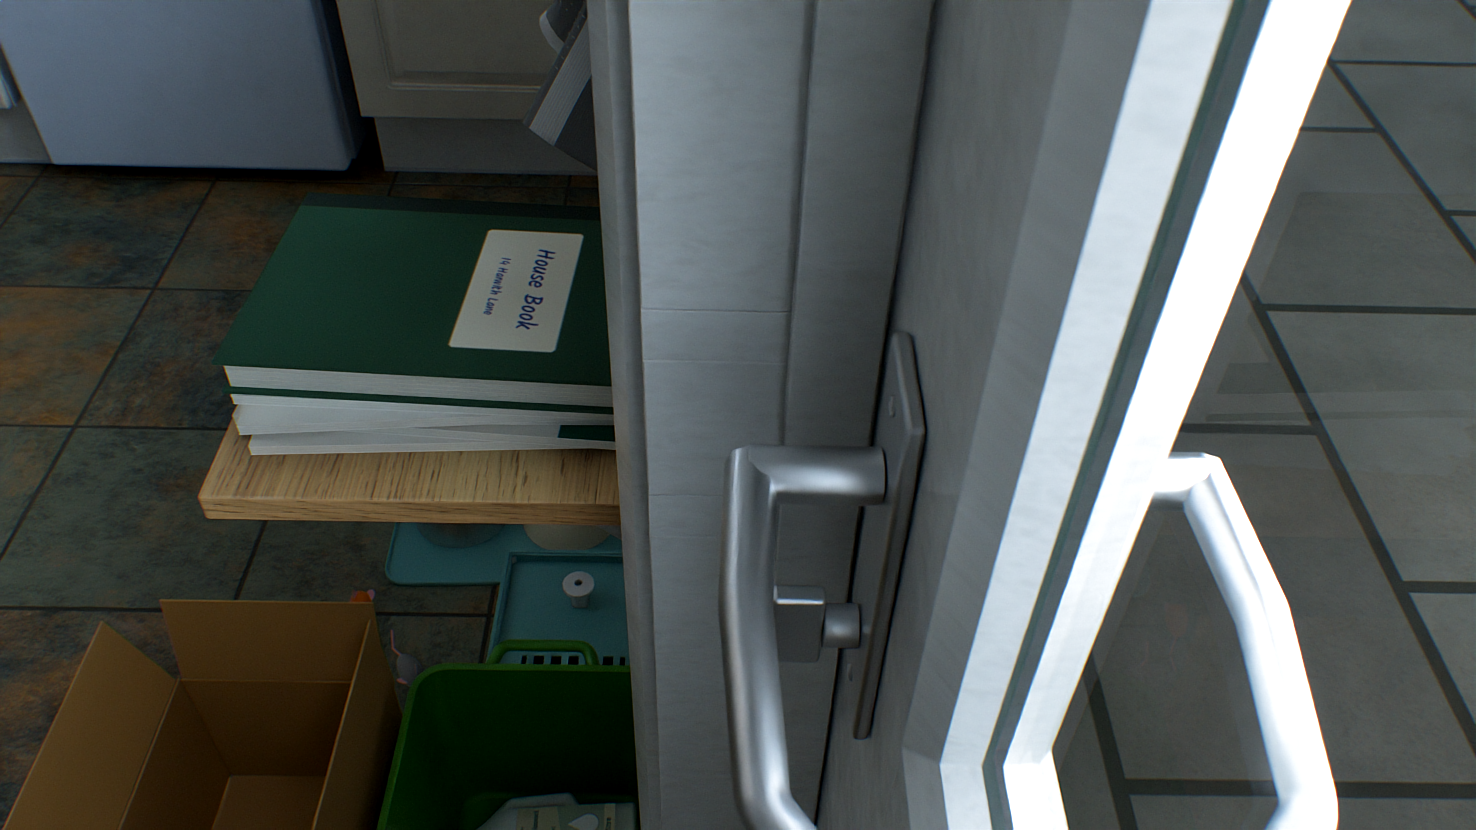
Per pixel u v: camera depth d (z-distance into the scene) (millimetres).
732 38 326
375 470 624
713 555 480
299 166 2191
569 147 1026
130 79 2069
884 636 377
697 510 461
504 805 1298
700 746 582
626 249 401
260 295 643
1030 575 271
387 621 1522
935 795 328
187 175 2247
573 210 709
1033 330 229
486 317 635
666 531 470
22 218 2134
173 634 1192
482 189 2237
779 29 324
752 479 342
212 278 2023
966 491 269
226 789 1348
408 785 1161
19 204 2167
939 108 307
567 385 607
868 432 414
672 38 326
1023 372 237
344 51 2165
